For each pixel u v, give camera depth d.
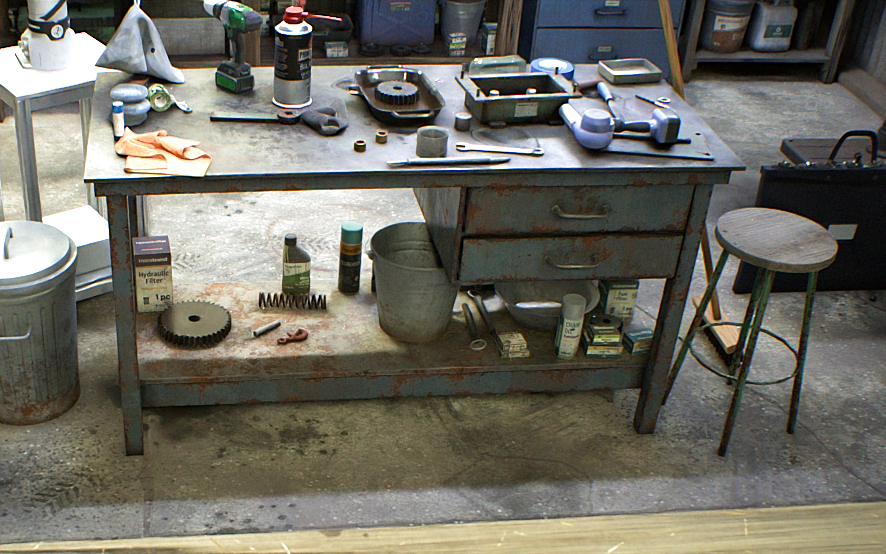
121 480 3.193
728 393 3.541
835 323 3.872
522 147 2.875
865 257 3.955
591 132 2.815
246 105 3.066
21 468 3.229
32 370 3.271
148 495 3.152
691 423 3.418
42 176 4.689
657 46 5.350
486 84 3.059
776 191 3.773
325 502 3.128
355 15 5.788
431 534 0.750
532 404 3.484
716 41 5.554
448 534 0.750
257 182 2.785
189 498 3.136
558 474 3.227
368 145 2.870
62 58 3.400
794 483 3.203
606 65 3.305
